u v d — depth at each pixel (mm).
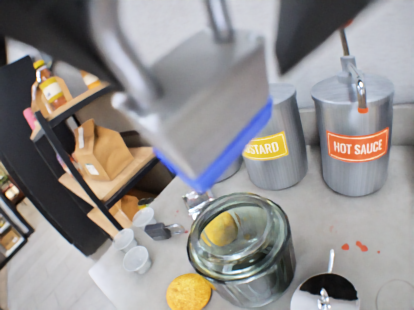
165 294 304
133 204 1064
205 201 462
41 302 1325
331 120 278
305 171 418
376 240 232
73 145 1654
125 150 867
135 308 290
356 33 301
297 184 414
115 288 341
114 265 400
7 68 1098
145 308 286
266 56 52
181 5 466
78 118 1361
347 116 250
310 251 277
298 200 377
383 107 221
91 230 1763
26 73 1243
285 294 237
